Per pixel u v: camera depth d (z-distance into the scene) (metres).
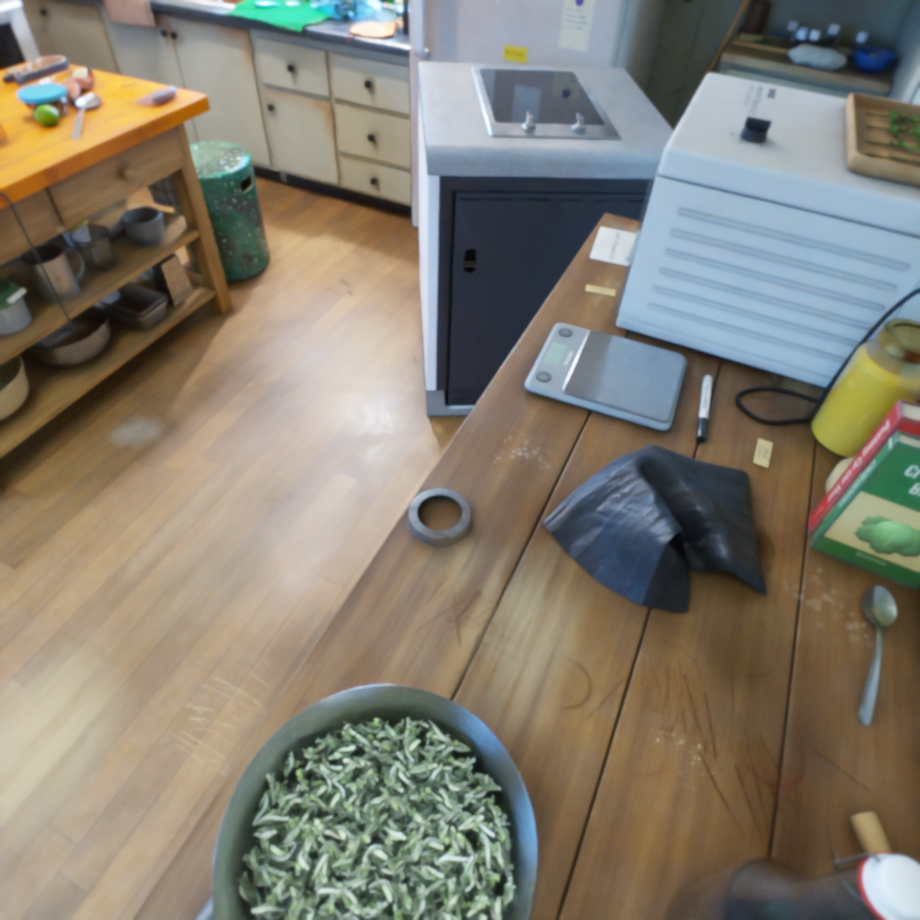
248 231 2.513
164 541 1.741
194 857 0.492
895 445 0.590
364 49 2.539
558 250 1.652
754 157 0.765
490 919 0.445
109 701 1.439
